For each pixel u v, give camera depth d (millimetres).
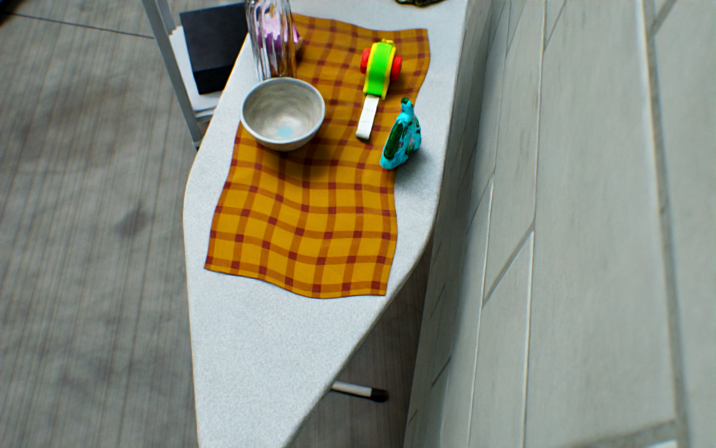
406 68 959
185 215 809
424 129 897
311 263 774
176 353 1590
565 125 483
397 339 1629
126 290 1678
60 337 1602
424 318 1601
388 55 883
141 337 1609
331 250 782
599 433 299
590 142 406
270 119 866
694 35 277
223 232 794
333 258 778
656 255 274
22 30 2194
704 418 211
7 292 1664
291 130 863
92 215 1800
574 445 332
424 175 853
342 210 816
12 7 2255
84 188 1849
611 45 400
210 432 663
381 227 803
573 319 372
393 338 1630
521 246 573
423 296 1697
